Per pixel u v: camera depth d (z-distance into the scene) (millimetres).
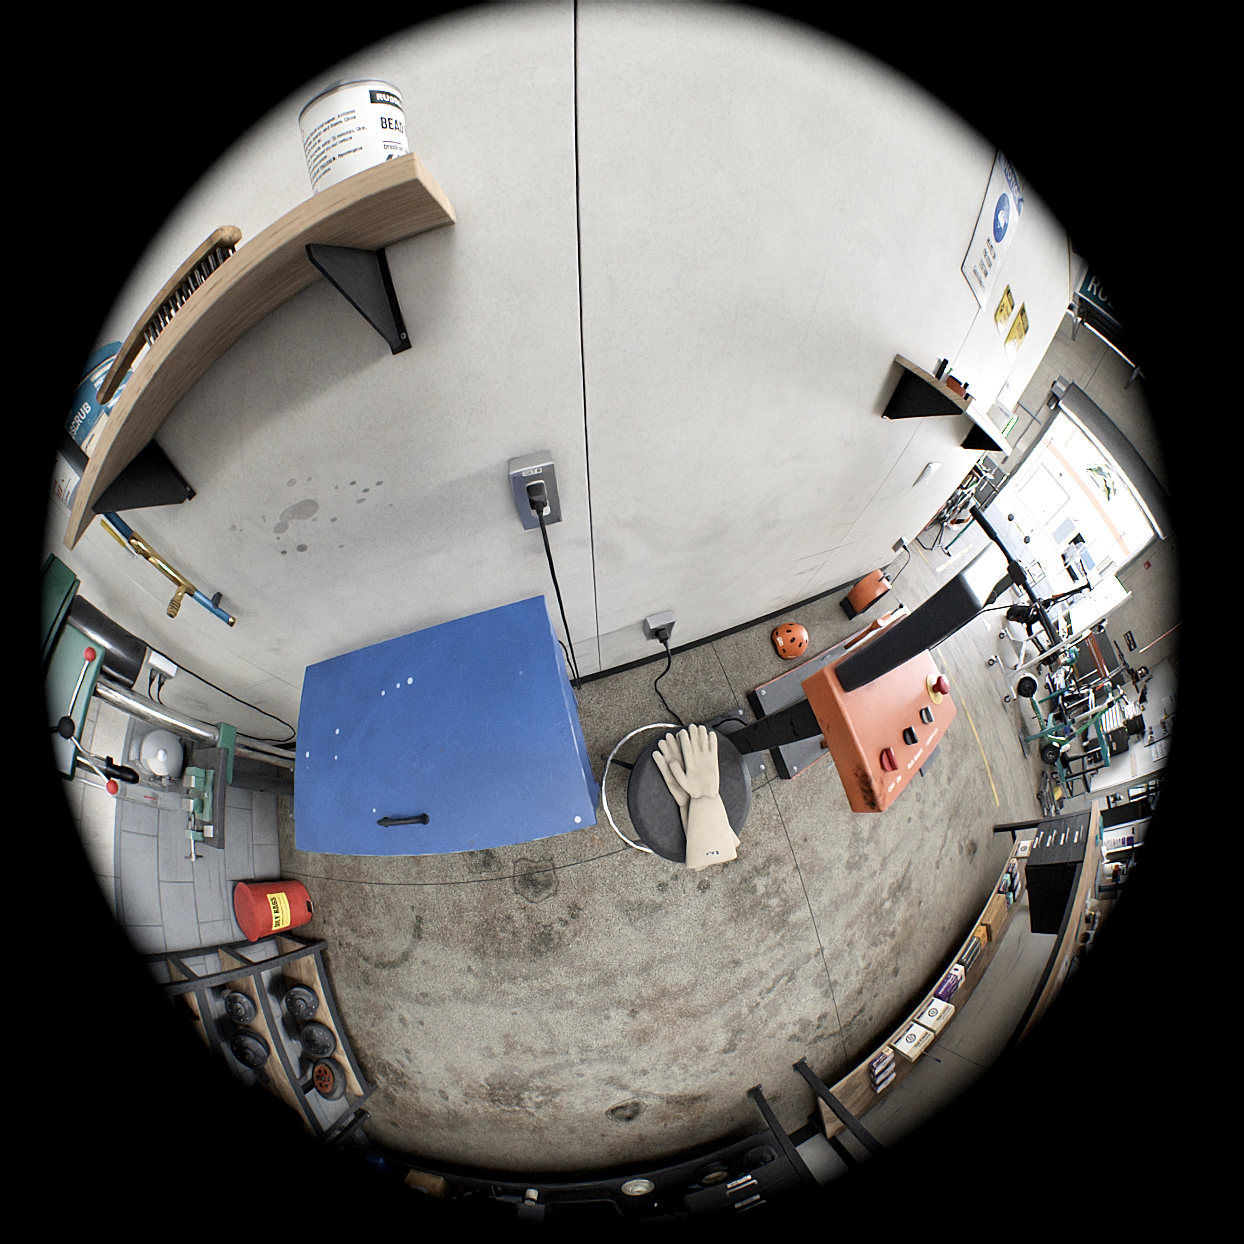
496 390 318
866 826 953
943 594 196
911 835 858
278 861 668
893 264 173
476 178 99
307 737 417
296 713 775
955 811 838
